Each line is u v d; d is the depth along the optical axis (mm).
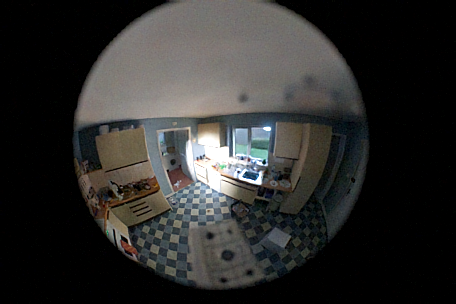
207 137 2409
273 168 1547
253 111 1620
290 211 868
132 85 221
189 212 1385
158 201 1068
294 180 989
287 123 1106
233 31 91
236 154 2343
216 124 2116
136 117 968
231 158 2399
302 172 804
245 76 399
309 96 372
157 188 1101
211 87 576
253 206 1539
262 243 481
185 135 2448
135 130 938
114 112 354
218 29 84
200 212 1435
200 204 1701
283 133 1187
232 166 2206
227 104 1145
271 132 1739
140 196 753
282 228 657
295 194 858
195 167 2600
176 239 586
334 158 568
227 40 136
